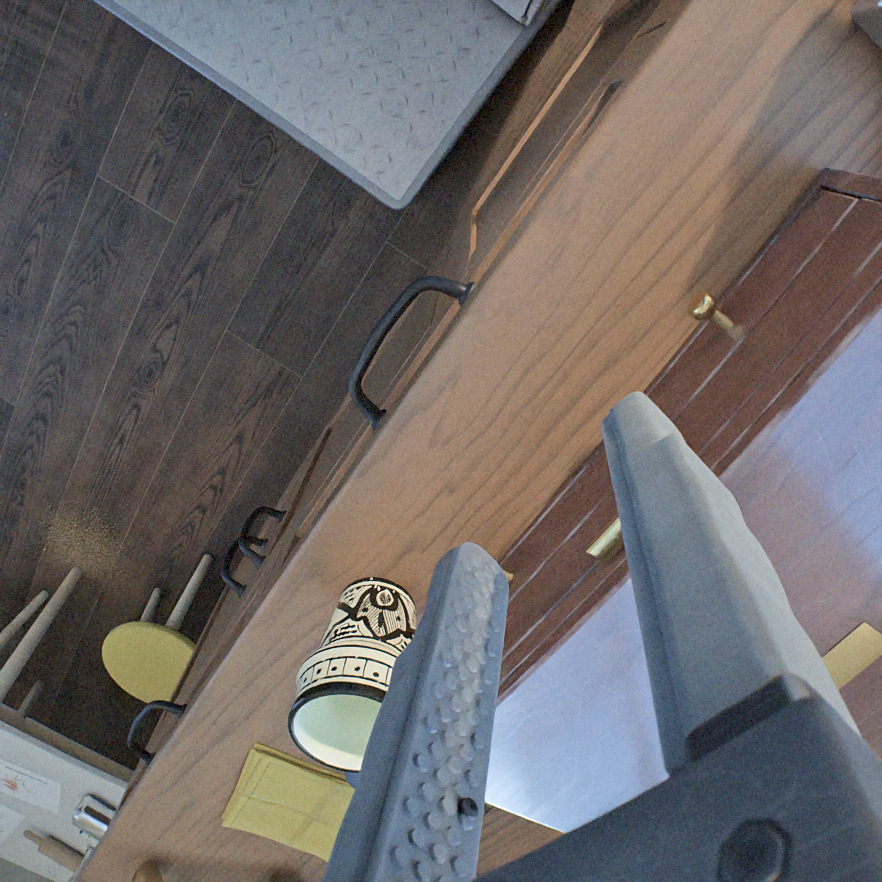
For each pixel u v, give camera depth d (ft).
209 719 1.803
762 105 1.008
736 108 1.014
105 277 4.069
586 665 1.062
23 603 5.514
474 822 0.316
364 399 1.751
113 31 3.362
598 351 1.234
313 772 1.862
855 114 1.000
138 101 3.549
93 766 4.026
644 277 1.162
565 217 1.121
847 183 0.943
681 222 1.112
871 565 0.943
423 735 0.336
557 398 1.283
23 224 3.914
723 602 0.212
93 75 3.479
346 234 3.887
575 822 1.284
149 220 3.886
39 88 3.514
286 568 1.528
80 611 5.501
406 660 0.413
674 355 1.203
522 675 1.087
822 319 0.847
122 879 2.358
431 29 2.884
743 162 1.055
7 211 3.875
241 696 1.744
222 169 3.729
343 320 4.144
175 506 4.893
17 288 4.123
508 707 1.118
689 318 1.192
